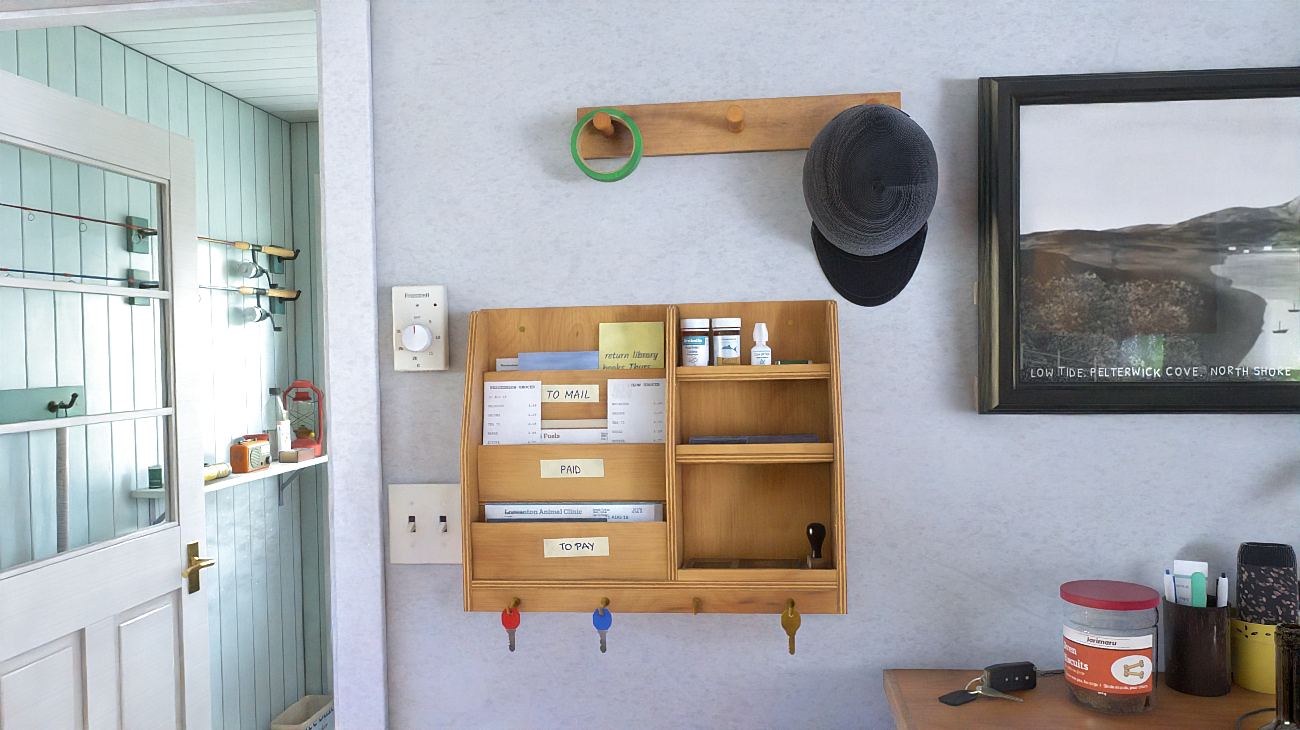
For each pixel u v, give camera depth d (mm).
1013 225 1259
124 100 2602
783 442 1352
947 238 1330
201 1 1521
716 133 1344
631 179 1376
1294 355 1238
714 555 1364
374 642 1409
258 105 3273
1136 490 1307
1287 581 1214
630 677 1385
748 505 1358
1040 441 1320
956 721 1150
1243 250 1242
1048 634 1322
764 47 1353
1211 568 1298
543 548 1280
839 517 1234
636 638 1384
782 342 1350
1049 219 1267
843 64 1341
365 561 1409
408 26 1408
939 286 1332
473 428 1311
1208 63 1290
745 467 1358
